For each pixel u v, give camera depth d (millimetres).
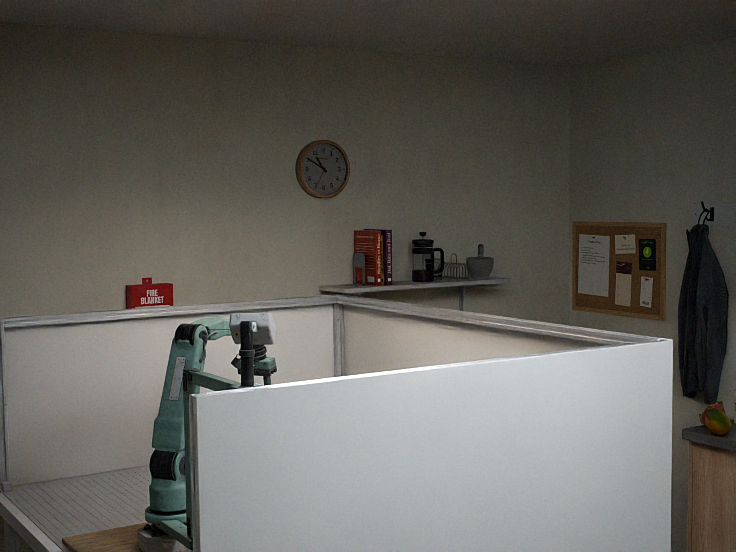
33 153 3868
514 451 2387
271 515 2058
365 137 4633
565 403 2464
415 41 4369
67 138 3932
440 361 3503
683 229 4690
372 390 2169
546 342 3053
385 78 4671
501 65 5018
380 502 2196
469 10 3663
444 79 4843
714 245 4549
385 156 4695
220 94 4252
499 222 5068
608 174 5062
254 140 4345
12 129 3823
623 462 2580
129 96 4050
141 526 2926
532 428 2413
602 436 2536
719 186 4511
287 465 2071
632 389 2582
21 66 3827
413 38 4287
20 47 3821
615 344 2585
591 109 5137
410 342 3648
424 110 4794
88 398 3536
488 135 5001
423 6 3576
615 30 4144
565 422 2467
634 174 4921
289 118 4426
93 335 3533
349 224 4615
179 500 2708
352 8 3597
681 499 4780
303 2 3477
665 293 4793
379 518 2197
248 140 4330
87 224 3991
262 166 4372
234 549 2019
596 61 5088
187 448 2518
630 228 4946
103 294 4041
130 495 3292
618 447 2567
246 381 2261
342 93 4557
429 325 3546
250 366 2261
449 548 2303
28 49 3836
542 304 5247
